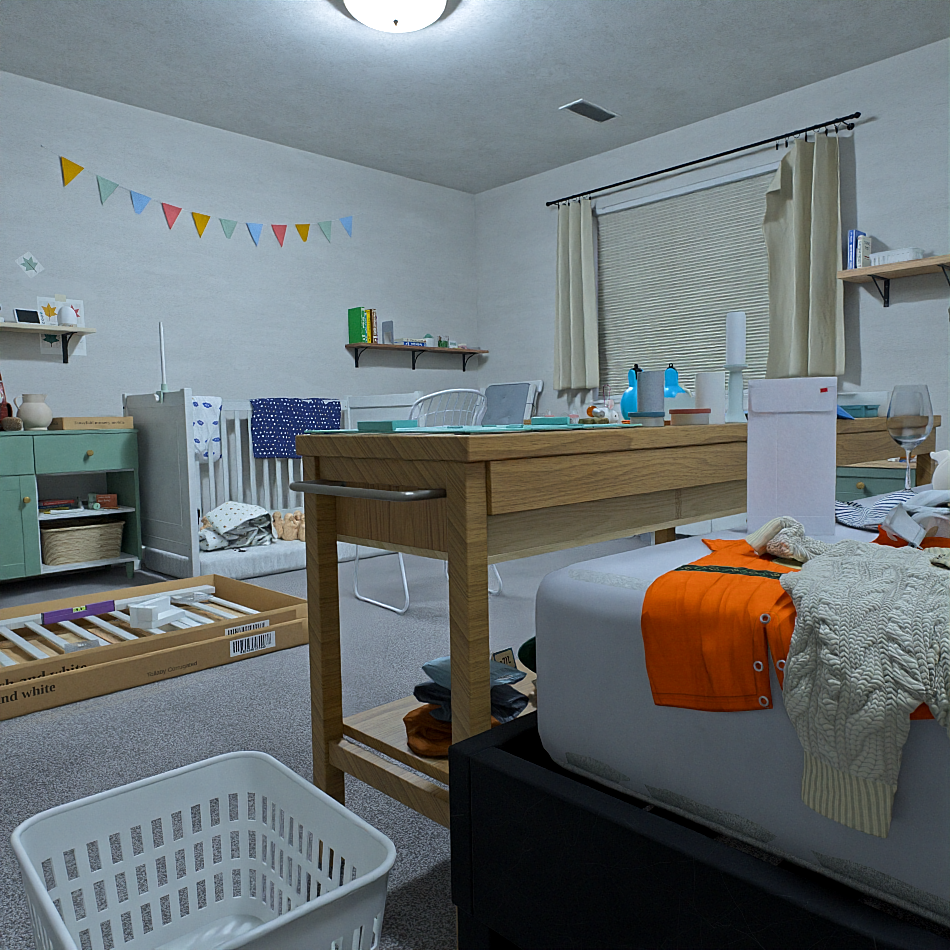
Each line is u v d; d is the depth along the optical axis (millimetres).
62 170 3954
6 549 3460
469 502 1031
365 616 3023
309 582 1323
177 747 1850
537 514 1153
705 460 1428
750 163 4333
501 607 3119
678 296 4759
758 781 746
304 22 3332
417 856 1368
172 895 1167
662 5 3258
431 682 1323
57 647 2666
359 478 1211
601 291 5169
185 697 2183
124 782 1680
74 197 3995
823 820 702
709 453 1437
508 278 5700
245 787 1233
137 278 4219
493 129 4584
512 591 3400
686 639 785
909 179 3777
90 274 4058
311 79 3878
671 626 796
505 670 1273
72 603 2868
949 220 3669
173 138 4326
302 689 2222
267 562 3845
